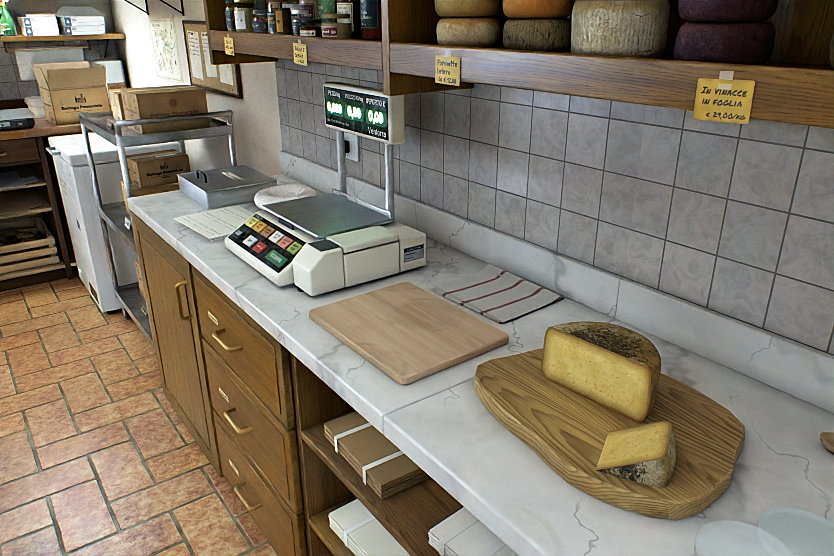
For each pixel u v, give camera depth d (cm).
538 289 145.3
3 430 249.6
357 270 148.2
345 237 149.9
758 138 103.3
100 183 318.6
